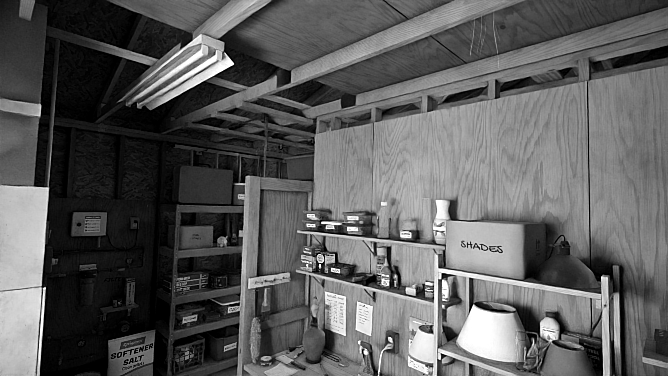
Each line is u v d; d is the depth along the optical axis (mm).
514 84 4584
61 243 3069
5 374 1328
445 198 1963
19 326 1359
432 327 1858
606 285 1125
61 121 3101
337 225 2564
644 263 1351
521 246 1339
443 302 1772
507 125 1747
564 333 1464
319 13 1464
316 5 1406
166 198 3824
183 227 3476
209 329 3568
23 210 1376
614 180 1432
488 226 1437
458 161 1921
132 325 3386
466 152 1891
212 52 1569
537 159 1640
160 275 3658
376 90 2376
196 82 1875
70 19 2318
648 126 1367
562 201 1558
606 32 1482
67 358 3082
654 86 1361
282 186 2562
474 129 1867
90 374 3131
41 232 1414
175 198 3478
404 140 2186
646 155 1366
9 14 1376
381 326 2225
